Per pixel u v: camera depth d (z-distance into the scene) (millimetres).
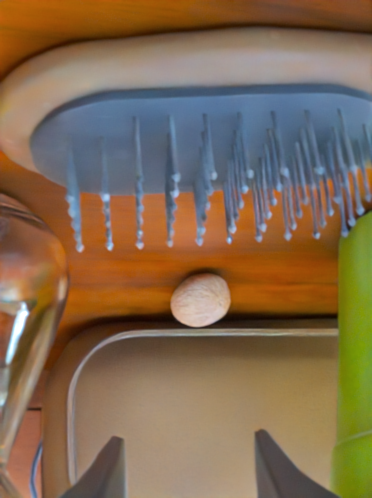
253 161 210
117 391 360
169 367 368
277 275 358
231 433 362
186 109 185
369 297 282
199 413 362
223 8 185
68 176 186
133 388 361
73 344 385
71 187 194
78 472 349
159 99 182
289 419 369
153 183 219
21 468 463
